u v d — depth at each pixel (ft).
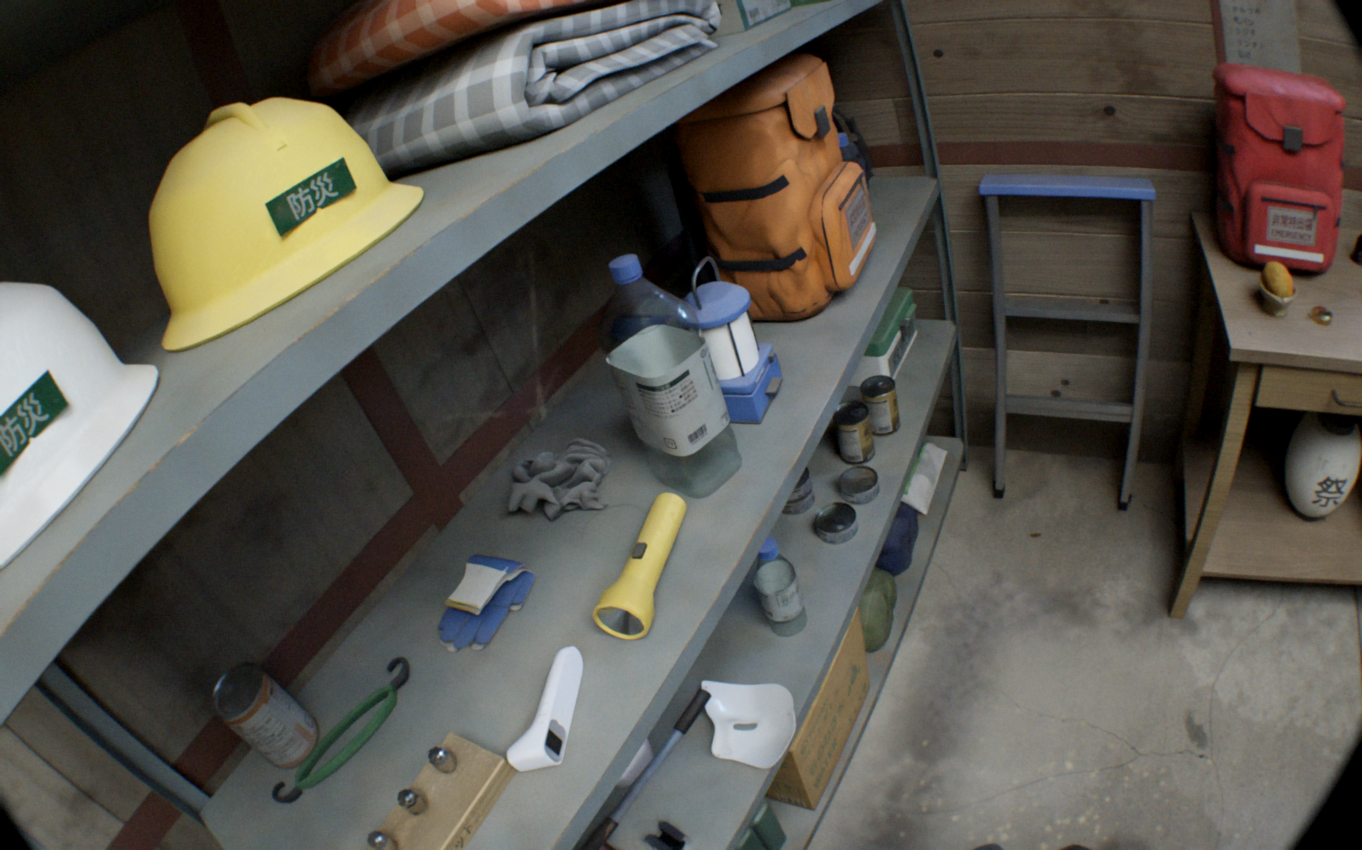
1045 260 5.115
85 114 1.680
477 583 2.698
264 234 1.362
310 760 2.146
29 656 0.670
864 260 3.819
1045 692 4.295
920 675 4.853
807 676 3.446
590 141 1.719
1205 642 3.931
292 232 1.394
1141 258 4.294
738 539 2.626
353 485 2.884
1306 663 3.242
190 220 1.317
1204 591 4.277
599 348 4.229
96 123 1.728
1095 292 5.011
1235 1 2.917
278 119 1.399
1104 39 3.763
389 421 3.023
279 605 2.562
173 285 1.407
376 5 1.959
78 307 1.790
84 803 1.626
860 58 4.906
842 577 3.920
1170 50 3.497
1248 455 4.454
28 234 1.573
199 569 2.251
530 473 3.208
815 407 3.137
